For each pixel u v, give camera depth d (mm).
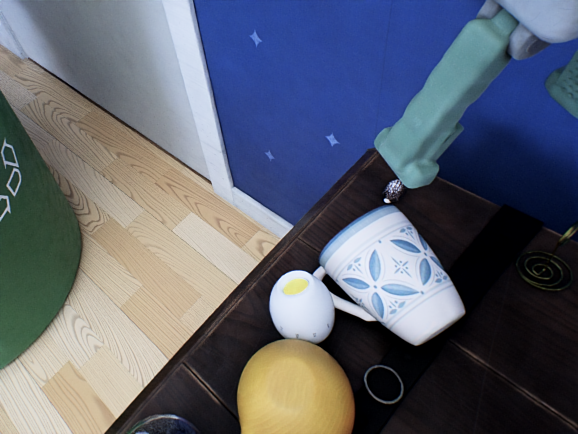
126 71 1215
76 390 1047
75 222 1232
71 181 1385
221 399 499
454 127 269
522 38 222
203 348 530
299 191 980
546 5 205
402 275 459
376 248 469
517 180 606
